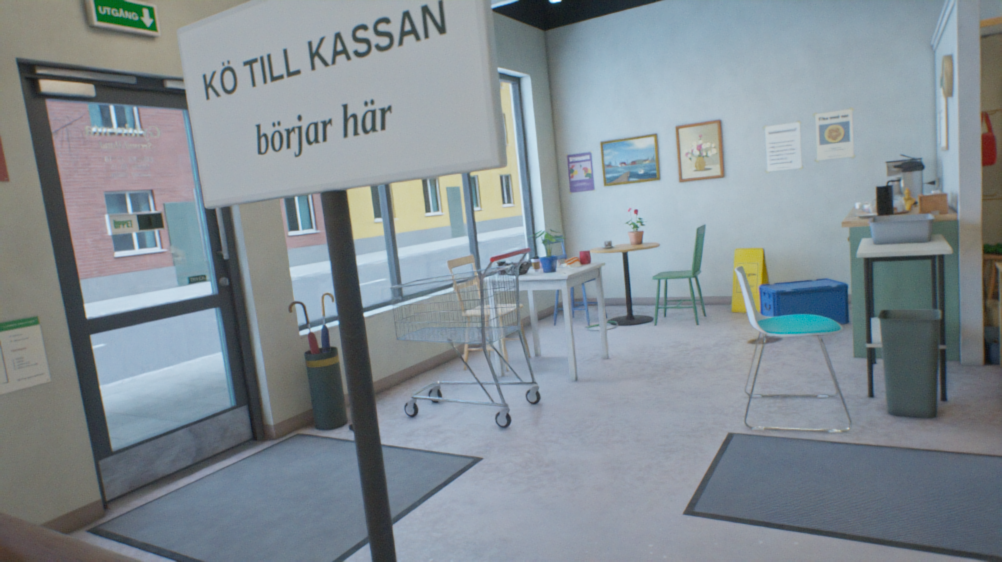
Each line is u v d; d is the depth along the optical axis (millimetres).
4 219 2736
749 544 2252
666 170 6674
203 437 3620
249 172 416
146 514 3013
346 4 354
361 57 355
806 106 5931
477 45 317
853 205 5869
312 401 3982
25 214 2803
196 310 3603
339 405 3990
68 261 3050
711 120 6370
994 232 5381
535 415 3833
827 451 2914
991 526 2197
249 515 2887
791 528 2322
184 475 3461
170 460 3453
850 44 5679
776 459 2888
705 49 6291
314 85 375
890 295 4140
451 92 329
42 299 2851
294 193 399
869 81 5652
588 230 7223
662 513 2529
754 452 2985
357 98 361
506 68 6373
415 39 335
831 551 2160
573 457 3160
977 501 2364
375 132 358
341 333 394
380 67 349
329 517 2785
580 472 2981
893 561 2071
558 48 7052
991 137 4058
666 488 2734
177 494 3209
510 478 2997
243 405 3848
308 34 371
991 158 4069
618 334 5752
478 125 324
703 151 6451
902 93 5545
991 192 5347
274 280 3923
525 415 3852
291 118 389
